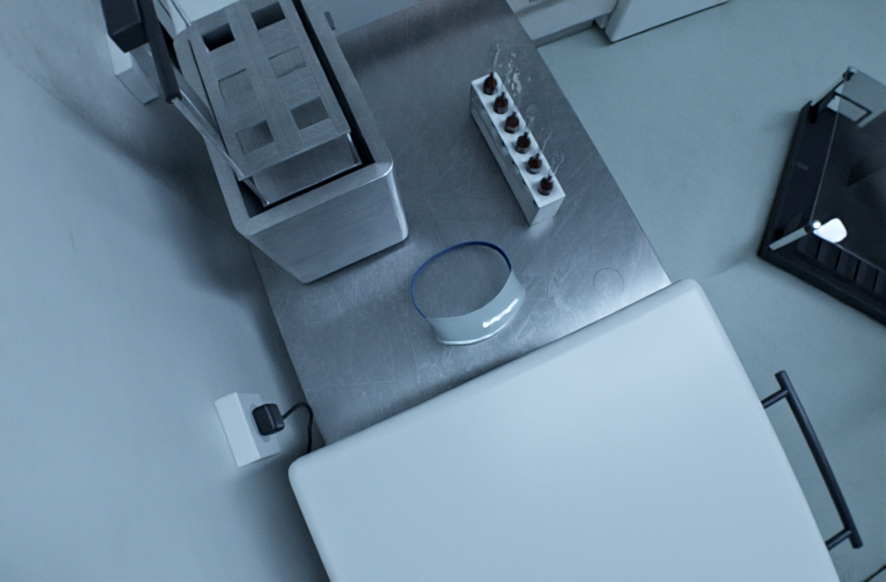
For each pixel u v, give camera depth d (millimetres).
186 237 740
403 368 816
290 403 897
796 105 1566
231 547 482
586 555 446
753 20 1641
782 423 1358
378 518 460
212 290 757
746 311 1430
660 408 472
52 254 401
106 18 412
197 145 1010
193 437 511
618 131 1561
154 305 552
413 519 459
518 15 1329
